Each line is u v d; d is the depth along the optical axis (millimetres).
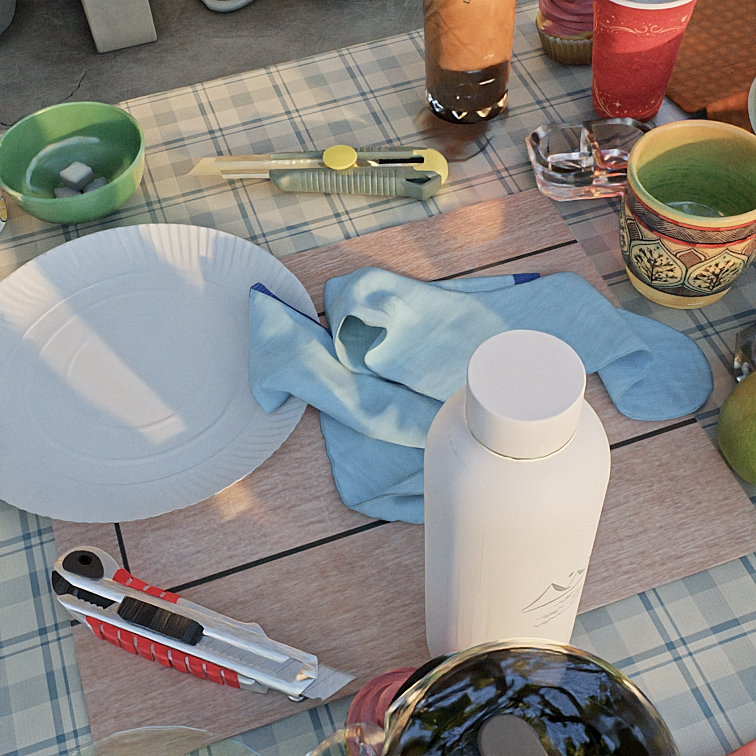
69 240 740
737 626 549
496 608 438
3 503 611
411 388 631
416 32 873
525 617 444
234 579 573
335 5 2199
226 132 805
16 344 679
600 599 558
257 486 609
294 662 534
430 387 635
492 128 796
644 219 632
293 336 653
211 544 587
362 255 717
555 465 383
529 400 365
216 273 710
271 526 592
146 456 623
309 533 589
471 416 378
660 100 782
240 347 671
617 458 611
